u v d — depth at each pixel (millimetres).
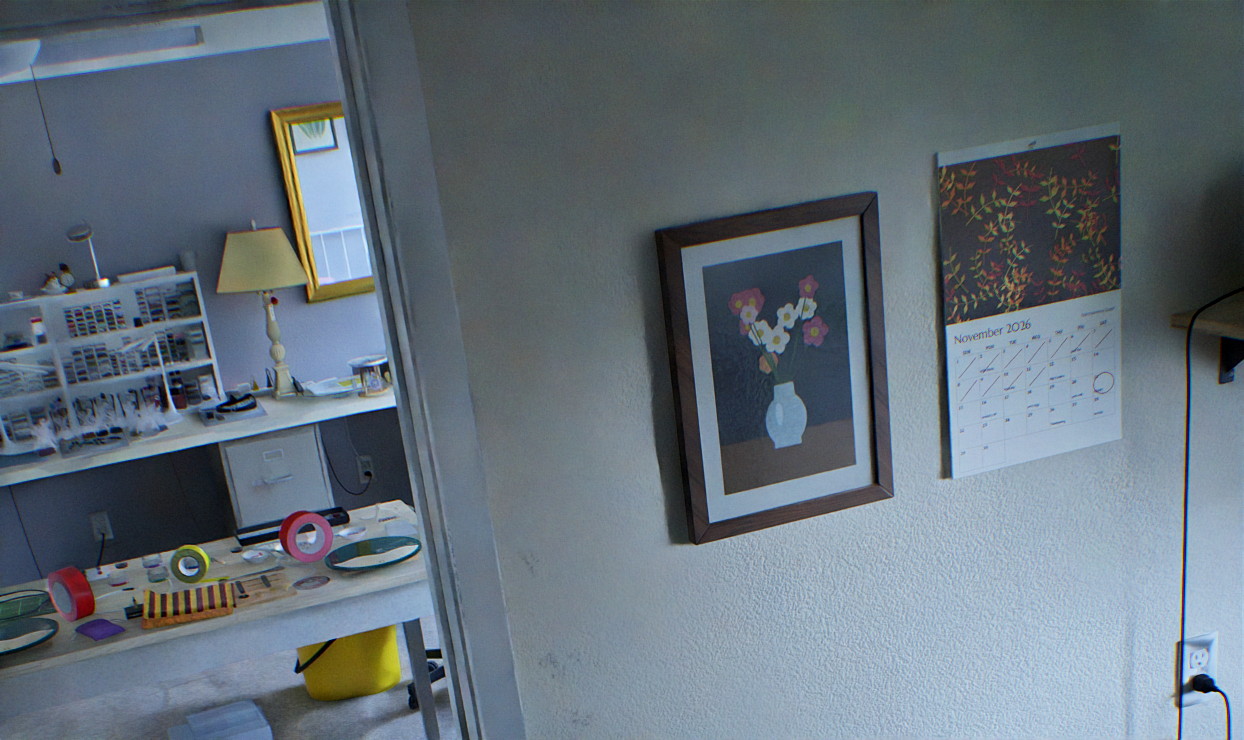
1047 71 2094
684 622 2182
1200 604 2493
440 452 1964
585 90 1893
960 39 2036
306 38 6098
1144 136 2177
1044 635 2406
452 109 1847
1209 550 2462
